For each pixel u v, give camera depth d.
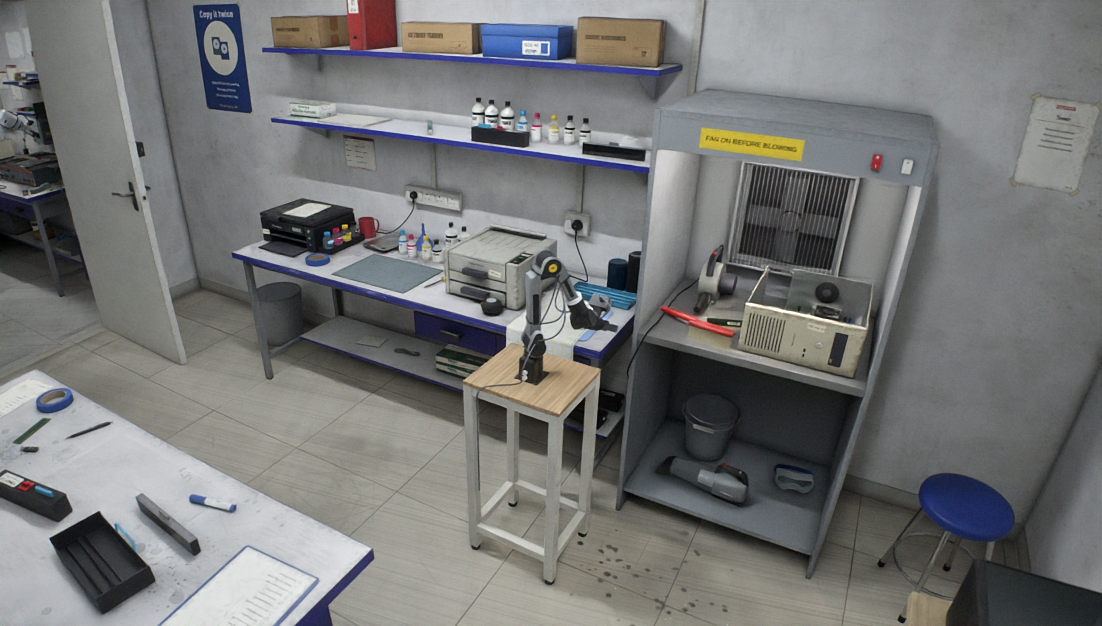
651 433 2.885
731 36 2.305
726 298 2.573
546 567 2.306
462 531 2.571
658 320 2.363
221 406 3.293
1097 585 1.702
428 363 3.414
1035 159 1.989
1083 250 2.017
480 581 2.351
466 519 2.631
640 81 2.530
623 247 2.858
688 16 2.346
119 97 2.934
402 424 3.197
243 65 3.512
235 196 3.993
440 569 2.397
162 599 1.336
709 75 2.398
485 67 2.824
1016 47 1.891
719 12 2.290
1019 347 2.240
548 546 2.254
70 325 4.043
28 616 1.259
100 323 4.078
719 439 2.730
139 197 3.167
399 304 2.807
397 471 2.885
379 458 2.962
